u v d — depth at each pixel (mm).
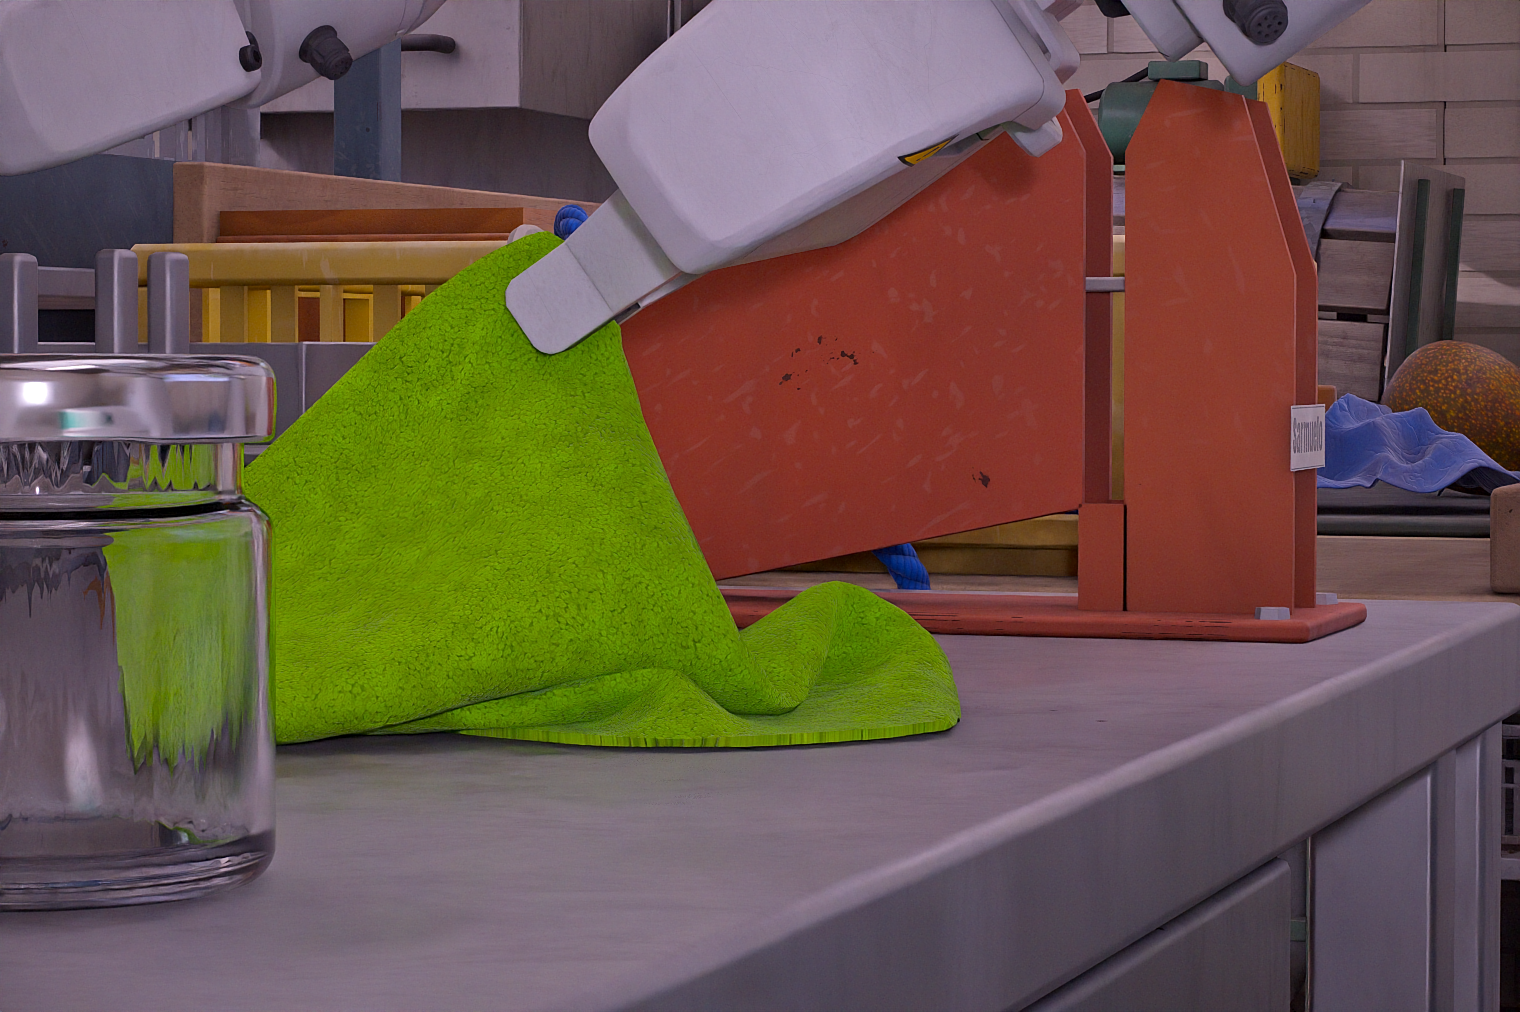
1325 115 5815
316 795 684
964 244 1107
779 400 1127
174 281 1222
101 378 528
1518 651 1219
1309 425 1096
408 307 1708
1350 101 5803
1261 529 1082
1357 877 1205
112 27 873
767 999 532
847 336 1120
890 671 833
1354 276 5238
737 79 705
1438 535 1684
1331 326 5221
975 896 631
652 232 716
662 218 711
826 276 1121
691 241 710
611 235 788
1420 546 1603
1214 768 800
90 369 528
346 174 2223
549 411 803
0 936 517
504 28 5421
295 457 822
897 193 854
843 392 1121
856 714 796
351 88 2220
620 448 797
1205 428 1087
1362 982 1206
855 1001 570
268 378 555
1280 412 1080
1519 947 5761
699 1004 506
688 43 706
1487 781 1296
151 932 521
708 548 1135
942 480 1112
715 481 1134
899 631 849
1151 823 748
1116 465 1359
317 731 754
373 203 2033
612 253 790
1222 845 809
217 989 474
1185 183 1086
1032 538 1370
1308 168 5712
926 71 705
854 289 1118
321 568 800
